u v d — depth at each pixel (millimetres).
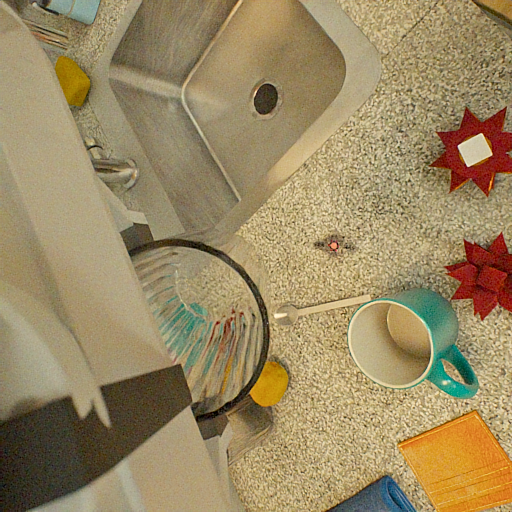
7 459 52
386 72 450
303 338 531
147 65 809
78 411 55
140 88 819
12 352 56
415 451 444
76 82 789
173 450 99
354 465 494
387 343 437
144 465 86
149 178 707
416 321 434
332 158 494
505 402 393
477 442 406
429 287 431
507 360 390
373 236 467
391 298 362
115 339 95
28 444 52
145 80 825
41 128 103
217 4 768
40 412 53
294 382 542
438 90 418
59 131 111
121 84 789
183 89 887
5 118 91
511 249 385
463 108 404
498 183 389
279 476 564
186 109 883
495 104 387
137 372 98
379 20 452
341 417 502
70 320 84
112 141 770
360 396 485
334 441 509
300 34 704
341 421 502
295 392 542
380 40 452
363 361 388
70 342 61
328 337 508
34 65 112
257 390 523
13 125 93
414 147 435
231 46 800
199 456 109
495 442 397
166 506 88
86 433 55
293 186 530
